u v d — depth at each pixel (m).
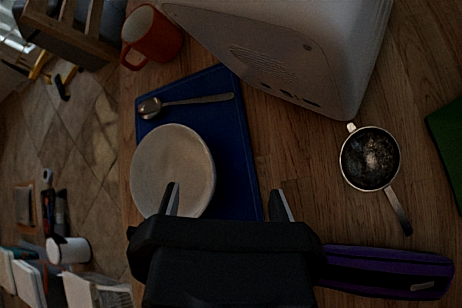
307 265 0.147
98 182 1.573
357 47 0.187
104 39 1.551
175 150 0.436
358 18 0.168
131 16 0.476
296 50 0.192
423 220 0.290
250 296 0.110
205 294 0.109
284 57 0.219
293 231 0.155
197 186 0.421
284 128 0.402
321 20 0.151
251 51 0.246
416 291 0.224
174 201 0.196
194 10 0.205
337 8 0.152
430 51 0.336
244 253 0.139
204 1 0.187
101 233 1.474
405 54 0.353
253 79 0.359
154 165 0.434
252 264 0.131
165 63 0.527
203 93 0.465
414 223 0.294
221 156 0.424
